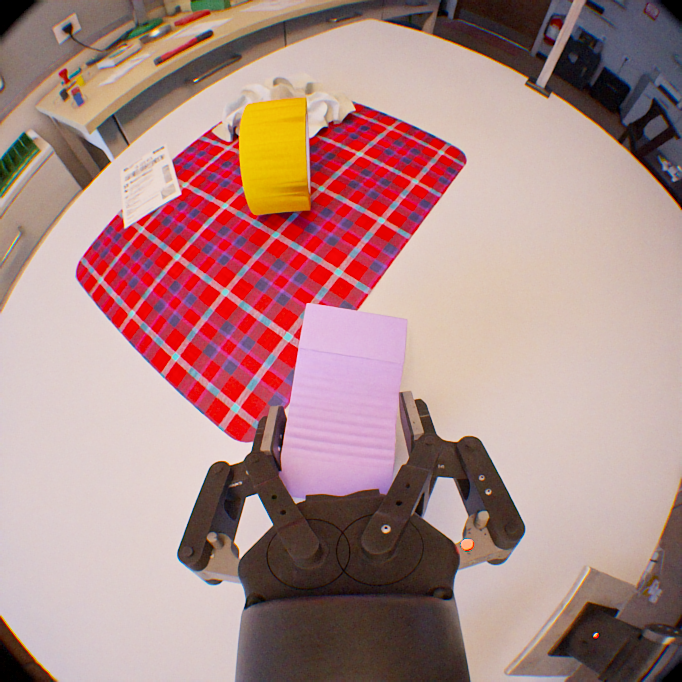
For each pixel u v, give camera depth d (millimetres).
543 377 268
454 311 282
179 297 271
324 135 338
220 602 198
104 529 206
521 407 260
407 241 297
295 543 97
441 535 101
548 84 1761
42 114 436
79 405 238
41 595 153
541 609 198
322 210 303
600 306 295
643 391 269
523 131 379
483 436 252
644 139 988
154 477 227
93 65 406
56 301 267
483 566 218
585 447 250
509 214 320
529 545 222
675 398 268
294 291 277
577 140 397
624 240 332
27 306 263
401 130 348
